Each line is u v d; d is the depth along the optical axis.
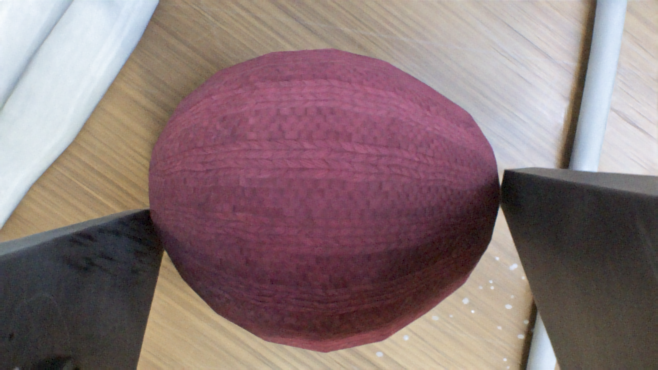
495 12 0.133
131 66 0.133
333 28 0.132
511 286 0.138
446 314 0.139
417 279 0.093
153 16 0.132
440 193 0.091
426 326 0.139
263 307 0.091
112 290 0.091
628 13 0.133
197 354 0.139
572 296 0.079
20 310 0.067
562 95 0.134
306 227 0.084
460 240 0.096
